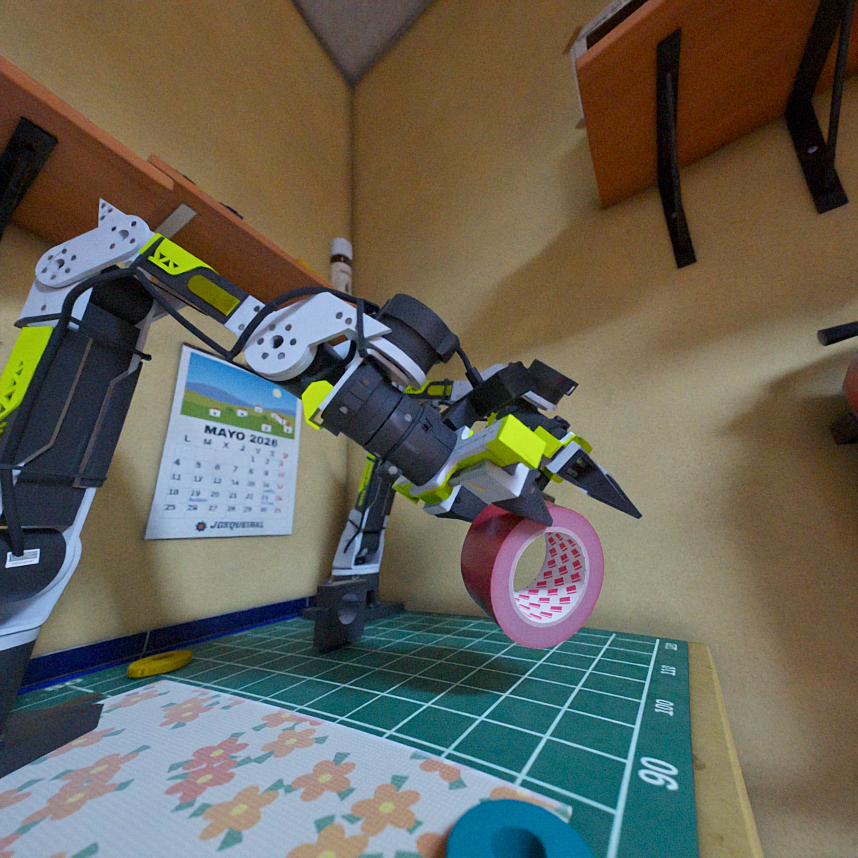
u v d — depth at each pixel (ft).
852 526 1.562
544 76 2.984
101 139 1.505
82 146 1.520
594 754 0.814
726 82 1.871
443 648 1.551
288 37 3.853
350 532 2.366
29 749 0.971
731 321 1.919
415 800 0.686
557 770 0.762
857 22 1.759
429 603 2.481
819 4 1.687
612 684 1.164
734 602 1.680
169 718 1.100
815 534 1.604
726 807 0.707
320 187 3.758
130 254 1.140
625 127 1.992
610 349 2.203
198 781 0.799
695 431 1.885
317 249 3.521
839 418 1.646
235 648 1.779
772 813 1.534
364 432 0.879
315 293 0.926
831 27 1.746
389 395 0.888
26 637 1.037
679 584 1.787
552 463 1.282
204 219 2.107
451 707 1.026
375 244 3.748
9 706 1.029
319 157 3.848
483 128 3.238
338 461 3.178
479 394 1.010
